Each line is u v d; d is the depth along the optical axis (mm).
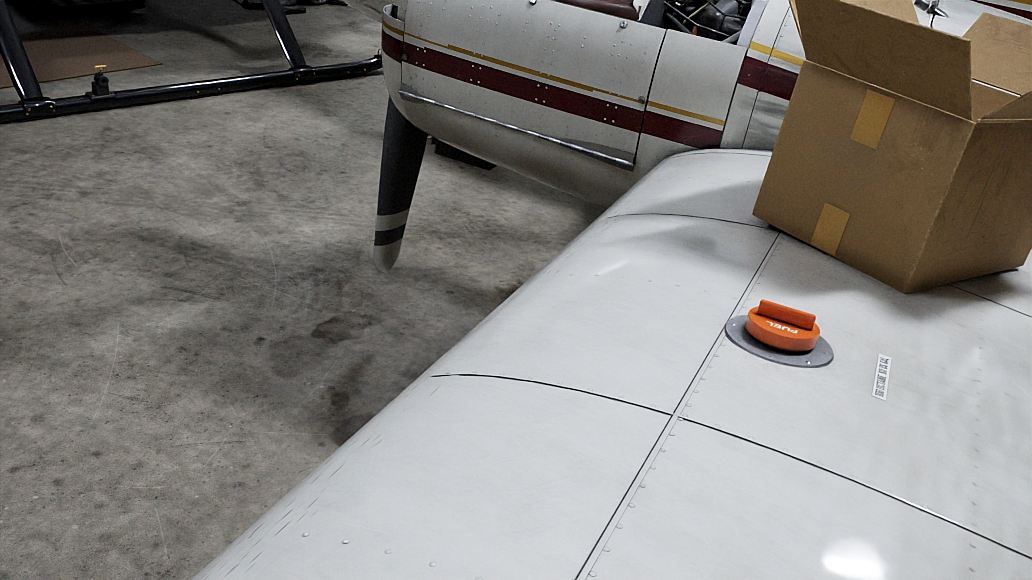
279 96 5263
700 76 2203
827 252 1552
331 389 3069
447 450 917
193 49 5725
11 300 3227
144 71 5283
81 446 2674
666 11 2467
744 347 1175
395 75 2538
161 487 2585
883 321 1343
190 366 3062
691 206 1748
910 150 1427
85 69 5153
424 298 3642
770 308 1204
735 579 774
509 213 4409
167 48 5670
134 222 3812
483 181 4680
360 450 944
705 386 1072
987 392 1217
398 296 3626
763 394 1075
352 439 988
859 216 1502
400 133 3060
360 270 3752
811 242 1572
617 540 797
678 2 2542
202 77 5339
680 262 1447
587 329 1199
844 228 1524
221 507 2555
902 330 1329
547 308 1282
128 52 5485
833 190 1531
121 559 2355
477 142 2540
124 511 2491
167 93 4905
